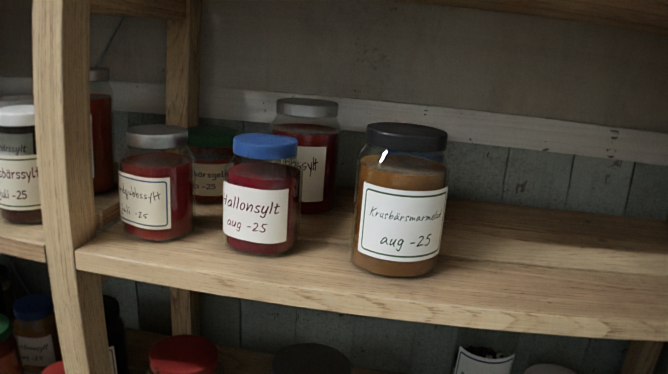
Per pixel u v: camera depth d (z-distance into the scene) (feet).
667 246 1.880
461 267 1.597
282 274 1.464
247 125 2.442
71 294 1.525
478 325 1.357
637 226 2.112
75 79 1.403
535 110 2.243
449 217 2.071
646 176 2.236
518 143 2.257
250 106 2.383
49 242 1.486
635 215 2.290
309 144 1.873
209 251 1.575
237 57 2.367
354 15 2.247
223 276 1.425
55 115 1.371
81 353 1.585
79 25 1.381
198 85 2.352
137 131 1.556
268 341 2.740
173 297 2.528
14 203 1.583
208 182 1.969
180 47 2.191
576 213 2.244
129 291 2.786
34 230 1.590
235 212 1.543
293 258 1.578
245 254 1.577
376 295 1.381
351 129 2.346
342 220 1.947
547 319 1.326
